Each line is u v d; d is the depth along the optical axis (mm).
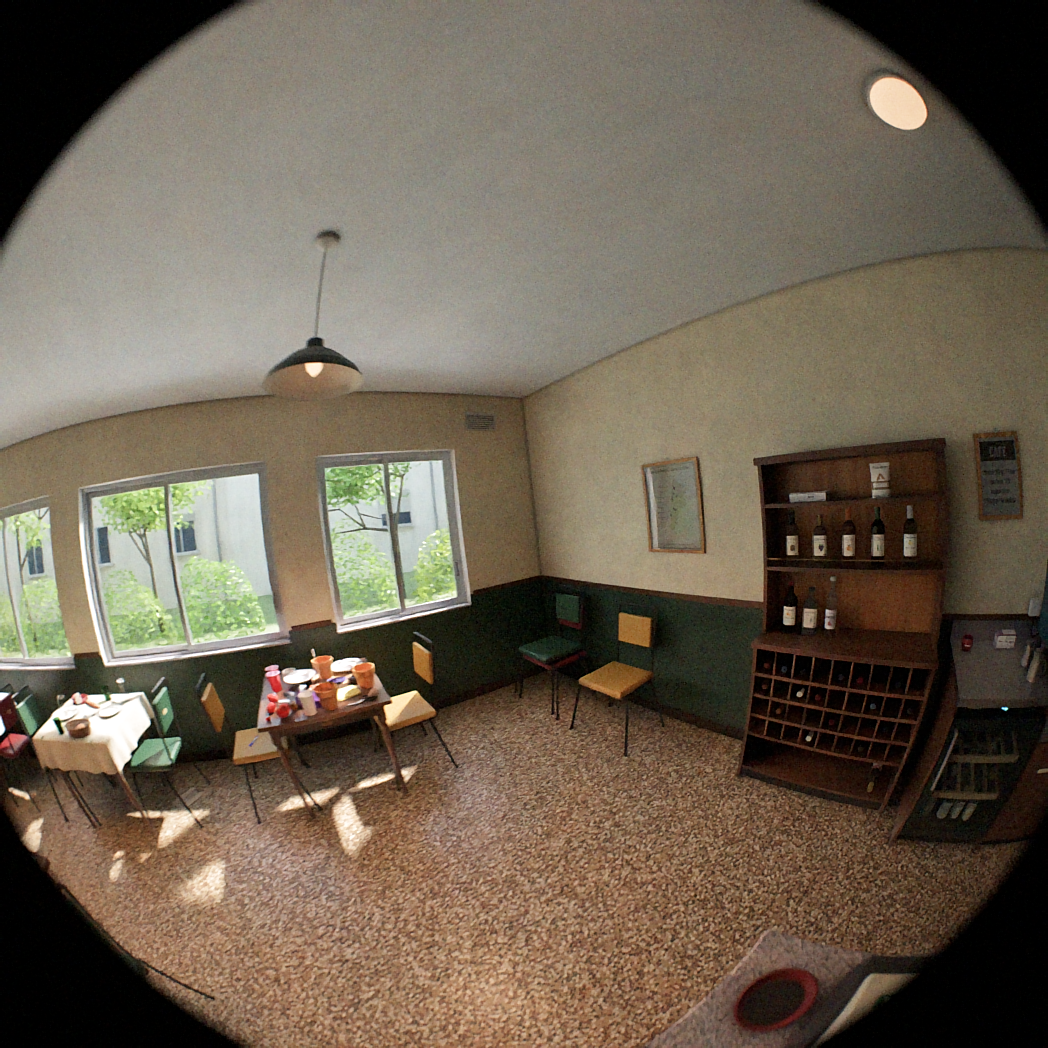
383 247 1133
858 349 1233
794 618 1584
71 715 761
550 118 605
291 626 2402
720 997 149
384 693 1919
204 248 726
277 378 991
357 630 2705
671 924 804
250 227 753
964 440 828
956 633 879
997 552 696
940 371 868
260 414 2287
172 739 1394
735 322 1794
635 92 478
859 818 918
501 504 3501
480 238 1193
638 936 782
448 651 3151
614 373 2653
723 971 462
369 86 384
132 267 560
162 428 1800
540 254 1347
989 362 589
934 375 904
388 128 560
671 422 2317
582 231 1191
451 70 393
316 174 650
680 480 2316
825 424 1486
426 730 2700
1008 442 585
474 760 2279
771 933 250
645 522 2610
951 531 943
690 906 875
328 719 1631
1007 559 637
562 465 3287
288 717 1561
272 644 2301
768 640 1592
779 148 552
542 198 984
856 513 1392
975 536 818
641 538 2656
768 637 1626
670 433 2338
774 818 1226
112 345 873
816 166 561
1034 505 469
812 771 1358
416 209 957
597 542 3039
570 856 1344
